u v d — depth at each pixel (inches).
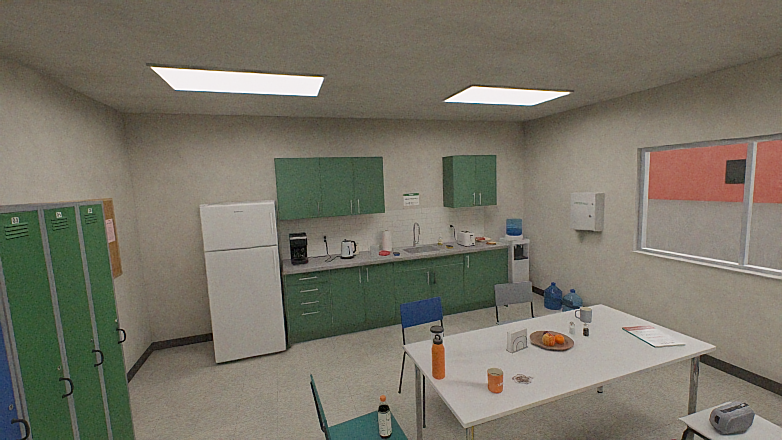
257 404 112.37
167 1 59.75
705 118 119.79
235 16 65.92
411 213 188.47
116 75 96.42
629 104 144.97
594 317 101.75
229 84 106.42
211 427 102.40
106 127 126.69
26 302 57.45
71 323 68.83
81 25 67.03
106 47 77.62
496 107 161.28
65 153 100.92
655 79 123.21
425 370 76.98
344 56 88.91
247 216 135.20
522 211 213.31
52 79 97.59
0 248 53.05
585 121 166.11
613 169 154.09
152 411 110.93
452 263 173.97
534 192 203.04
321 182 158.01
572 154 174.87
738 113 111.18
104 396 78.63
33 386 57.54
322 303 153.66
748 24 79.03
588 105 163.87
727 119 113.99
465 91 126.42
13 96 82.40
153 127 145.33
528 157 205.68
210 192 154.85
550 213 192.20
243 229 135.17
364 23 70.94
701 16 73.93
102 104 125.05
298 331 151.29
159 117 145.70
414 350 86.26
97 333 77.86
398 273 164.58
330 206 160.44
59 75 94.58
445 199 191.07
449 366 78.24
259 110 147.68
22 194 82.83
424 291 170.19
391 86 118.65
